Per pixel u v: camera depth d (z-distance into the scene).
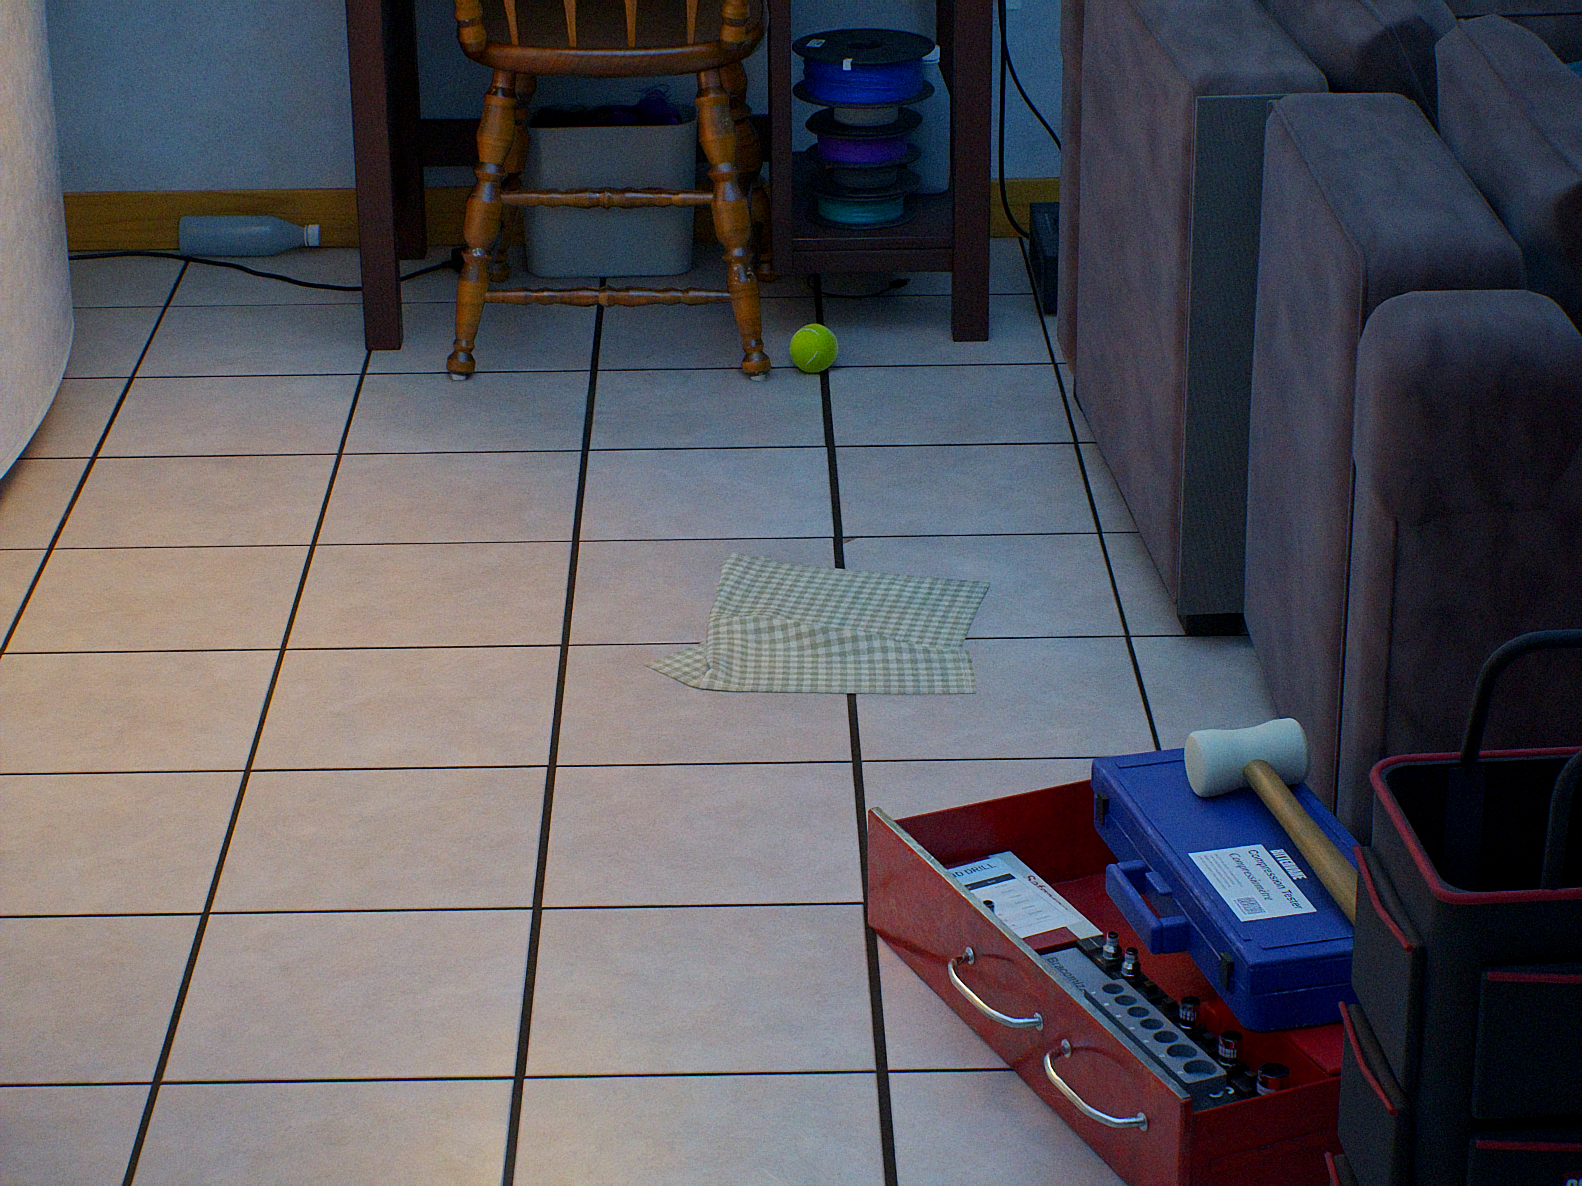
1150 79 3.880
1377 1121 2.520
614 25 4.827
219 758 3.684
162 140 5.333
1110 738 3.702
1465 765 2.568
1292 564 3.477
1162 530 3.918
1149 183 3.895
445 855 3.468
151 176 5.354
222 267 5.299
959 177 4.834
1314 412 3.318
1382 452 3.005
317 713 3.787
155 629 4.007
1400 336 2.981
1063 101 4.517
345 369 4.850
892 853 3.234
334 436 4.598
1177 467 3.851
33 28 4.454
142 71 5.292
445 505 4.360
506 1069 3.082
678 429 4.607
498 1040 3.129
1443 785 2.576
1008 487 4.394
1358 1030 2.576
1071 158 4.483
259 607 4.064
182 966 3.264
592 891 3.393
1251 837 3.088
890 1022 3.150
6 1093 3.054
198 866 3.453
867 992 3.202
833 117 4.947
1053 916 3.217
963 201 4.847
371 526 4.297
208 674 3.887
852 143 4.883
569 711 3.783
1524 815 2.590
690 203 4.753
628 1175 2.919
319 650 3.946
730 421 4.633
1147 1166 2.852
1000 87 5.216
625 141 5.132
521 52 4.676
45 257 4.492
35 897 3.396
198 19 5.262
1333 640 3.262
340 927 3.331
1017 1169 2.920
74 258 5.340
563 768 3.651
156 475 4.472
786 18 4.755
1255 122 3.681
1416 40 3.681
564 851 3.473
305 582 4.134
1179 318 3.791
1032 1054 3.022
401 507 4.356
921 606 4.038
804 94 4.889
